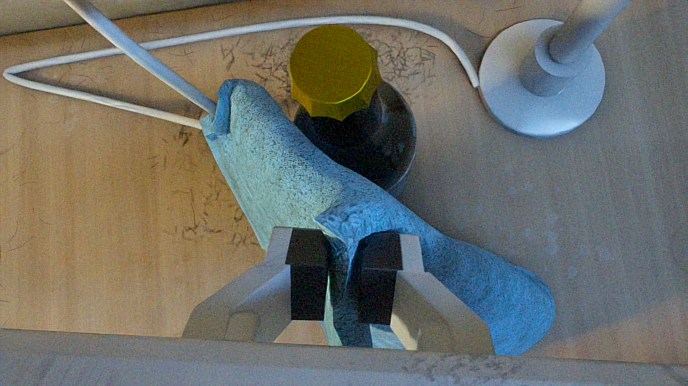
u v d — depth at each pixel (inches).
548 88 11.89
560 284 12.41
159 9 14.30
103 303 13.25
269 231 9.08
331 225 4.74
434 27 13.55
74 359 3.11
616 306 12.24
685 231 12.35
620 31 13.14
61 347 3.20
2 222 13.77
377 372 3.14
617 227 12.49
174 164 13.61
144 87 13.98
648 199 12.52
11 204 13.82
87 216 13.60
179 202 13.46
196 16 14.14
